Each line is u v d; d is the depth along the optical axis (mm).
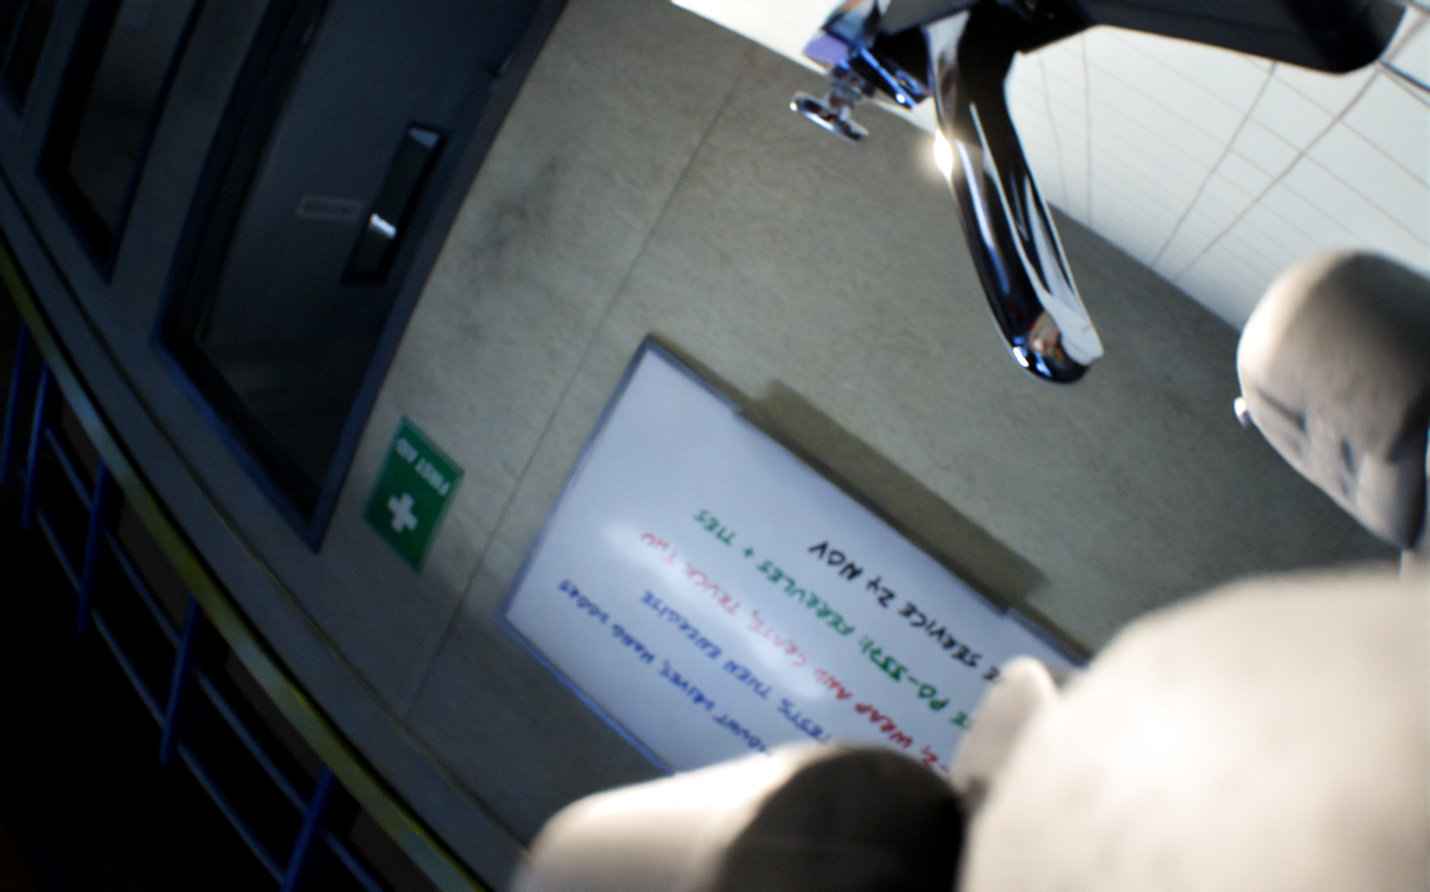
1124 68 333
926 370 1228
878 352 1254
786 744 1359
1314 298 60
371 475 1708
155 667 2655
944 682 1243
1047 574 1180
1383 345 53
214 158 1873
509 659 1596
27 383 2878
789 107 1273
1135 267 1092
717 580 1383
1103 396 1127
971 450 1211
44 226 2406
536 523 1536
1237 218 431
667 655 1435
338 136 2138
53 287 2349
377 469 1699
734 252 1333
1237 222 438
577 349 1461
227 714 2354
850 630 1298
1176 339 1078
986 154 178
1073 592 1166
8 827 3046
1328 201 303
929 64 210
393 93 2216
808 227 1280
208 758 2492
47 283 2373
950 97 196
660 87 1359
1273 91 249
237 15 1834
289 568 1863
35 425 2725
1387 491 53
